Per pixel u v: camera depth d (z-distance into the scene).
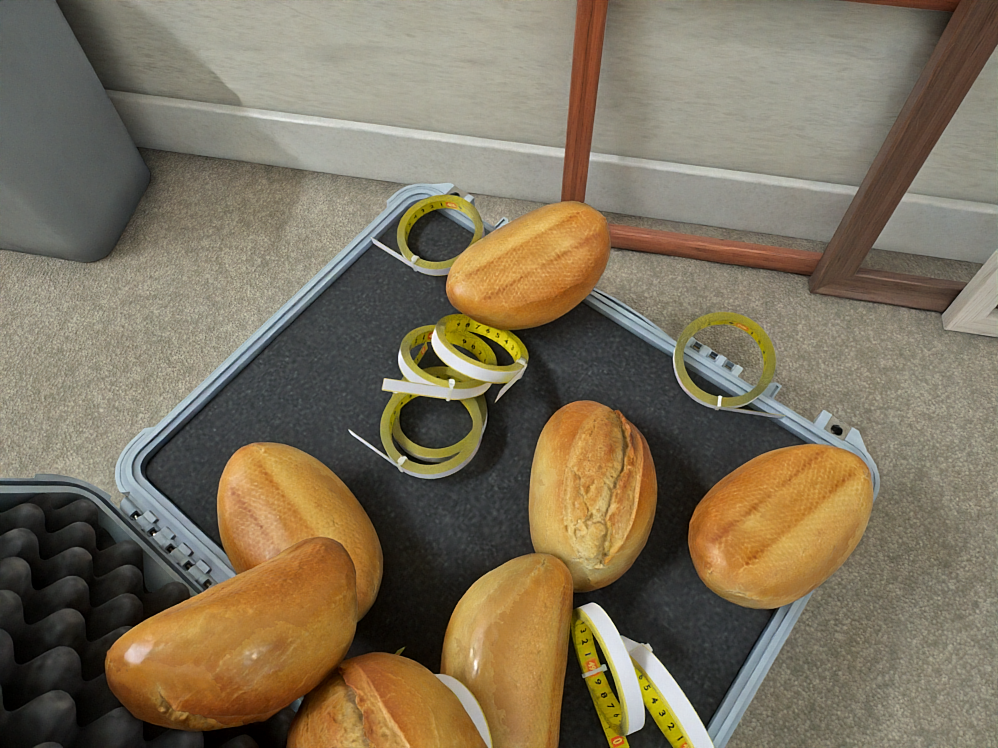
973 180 0.758
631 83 0.732
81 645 0.419
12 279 0.878
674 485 0.582
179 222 0.912
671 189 0.842
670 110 0.753
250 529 0.494
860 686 0.650
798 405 0.777
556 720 0.454
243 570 0.496
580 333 0.649
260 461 0.508
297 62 0.795
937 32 0.621
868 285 0.815
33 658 0.400
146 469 0.600
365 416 0.617
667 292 0.846
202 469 0.598
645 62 0.706
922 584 0.689
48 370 0.819
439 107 0.814
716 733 0.495
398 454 0.572
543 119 0.799
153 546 0.550
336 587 0.413
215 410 0.623
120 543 0.519
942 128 0.637
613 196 0.873
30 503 0.491
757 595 0.472
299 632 0.379
